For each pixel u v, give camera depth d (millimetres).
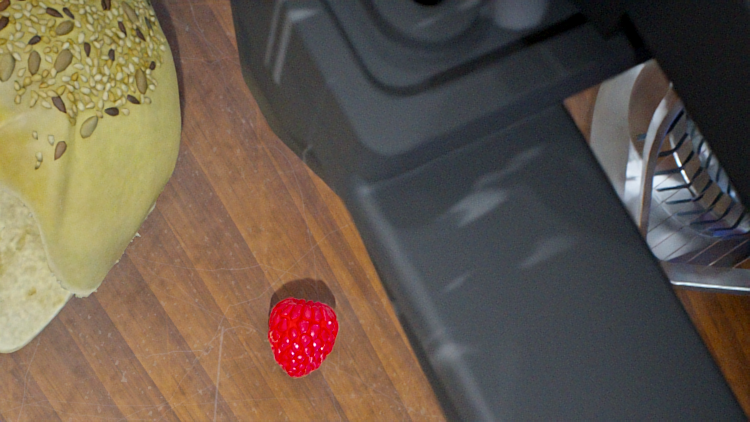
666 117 326
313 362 341
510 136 86
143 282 339
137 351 341
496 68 80
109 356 339
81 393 337
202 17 336
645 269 85
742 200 72
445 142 81
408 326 108
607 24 73
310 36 79
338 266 357
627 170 375
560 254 84
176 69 335
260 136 345
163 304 342
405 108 79
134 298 339
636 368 83
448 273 83
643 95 366
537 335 83
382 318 364
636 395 83
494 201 85
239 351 351
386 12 80
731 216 365
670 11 70
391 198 84
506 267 84
